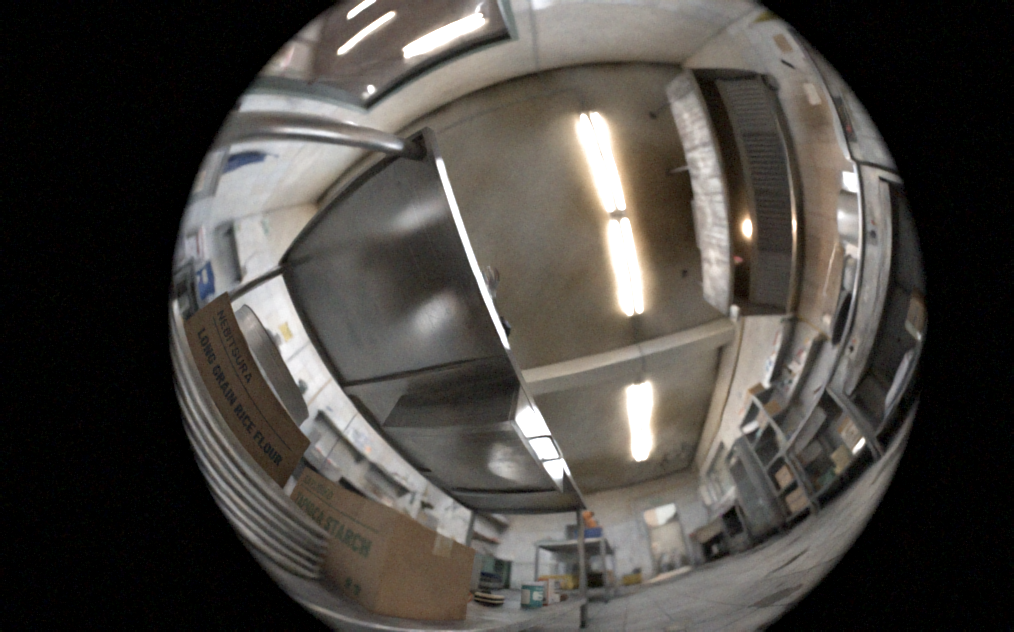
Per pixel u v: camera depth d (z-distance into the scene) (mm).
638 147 1958
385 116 1382
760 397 1788
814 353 1117
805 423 835
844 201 364
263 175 661
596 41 1064
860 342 394
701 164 1390
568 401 3501
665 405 3581
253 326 199
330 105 700
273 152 570
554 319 2881
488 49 1004
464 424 509
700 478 4025
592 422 3735
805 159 686
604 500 4854
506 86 1656
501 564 3255
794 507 742
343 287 515
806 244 1061
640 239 2423
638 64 1425
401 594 89
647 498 4495
